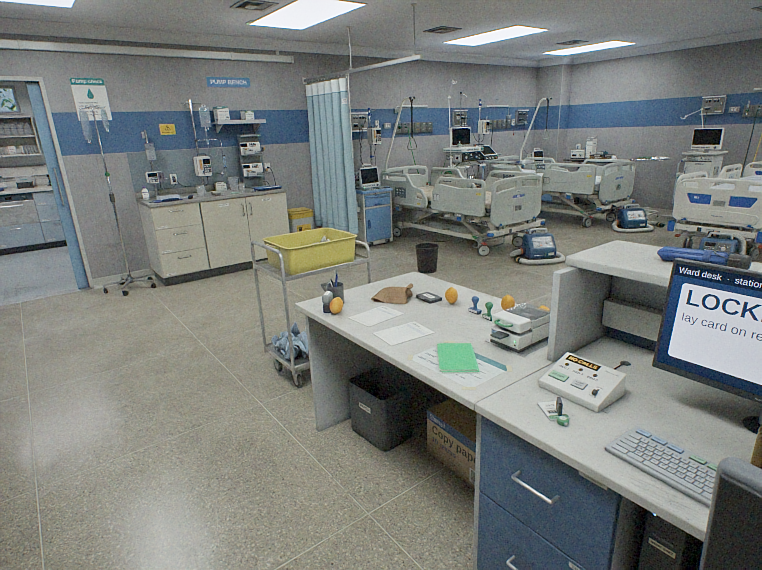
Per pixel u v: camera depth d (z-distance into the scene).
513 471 1.411
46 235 7.138
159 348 3.666
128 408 2.868
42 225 7.080
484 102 8.155
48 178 7.265
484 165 7.415
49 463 2.406
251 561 1.809
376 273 5.339
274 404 2.847
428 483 2.167
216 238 5.330
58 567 1.816
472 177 8.403
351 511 2.026
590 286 1.702
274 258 2.924
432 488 2.136
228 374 3.225
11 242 6.905
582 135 8.674
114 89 4.923
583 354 1.715
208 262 5.358
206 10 4.265
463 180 5.588
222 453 2.428
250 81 5.727
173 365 3.384
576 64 8.471
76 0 3.800
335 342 2.492
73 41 4.632
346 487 2.163
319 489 2.158
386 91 6.917
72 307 4.646
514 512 1.447
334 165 5.945
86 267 5.137
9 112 7.047
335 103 5.581
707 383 1.262
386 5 4.346
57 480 2.283
